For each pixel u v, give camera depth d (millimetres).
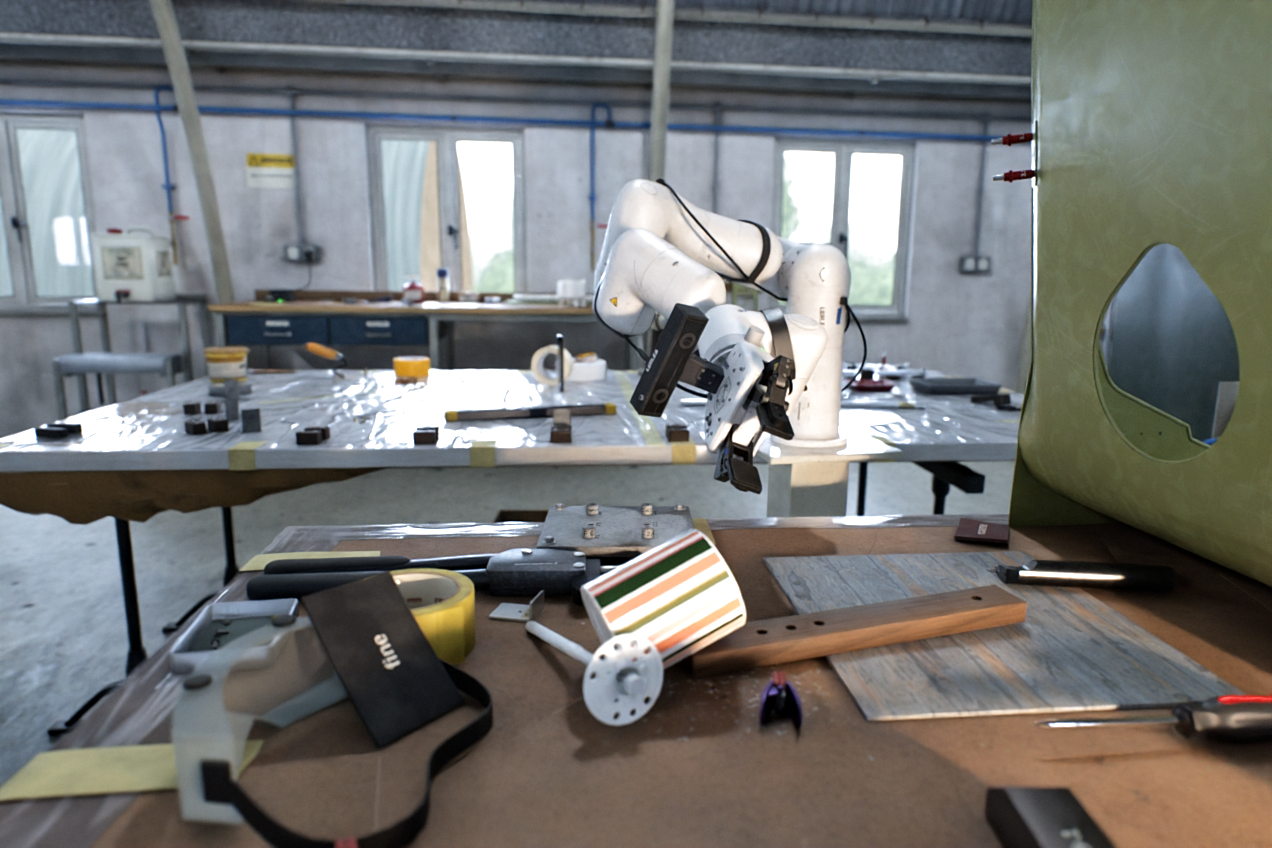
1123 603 772
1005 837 439
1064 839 402
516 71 4500
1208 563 883
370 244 4957
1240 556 691
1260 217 615
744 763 514
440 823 455
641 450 1664
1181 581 830
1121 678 622
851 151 5208
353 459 1604
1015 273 5415
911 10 4465
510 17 4275
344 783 489
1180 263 3758
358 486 4164
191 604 2707
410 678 563
